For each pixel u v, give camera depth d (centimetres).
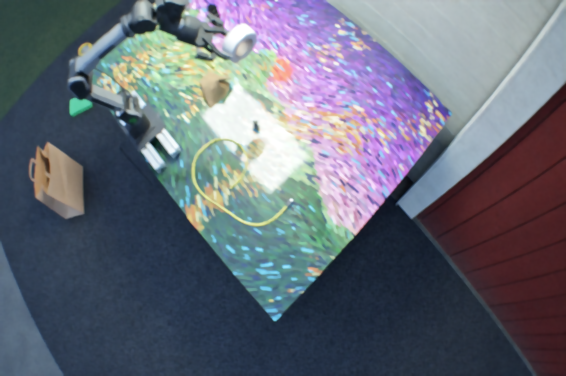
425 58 140.7
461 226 169.5
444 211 175.7
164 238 209.4
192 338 193.0
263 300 115.2
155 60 141.8
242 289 201.6
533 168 103.2
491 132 110.9
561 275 114.3
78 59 86.1
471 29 108.9
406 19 134.4
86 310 195.2
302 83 137.9
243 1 150.9
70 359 185.0
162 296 199.6
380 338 193.3
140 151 125.4
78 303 196.2
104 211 213.7
